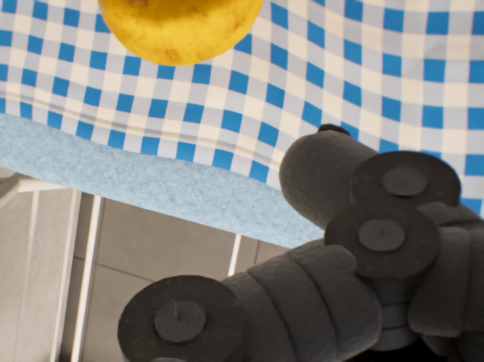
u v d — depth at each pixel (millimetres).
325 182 181
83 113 384
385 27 318
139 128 371
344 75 331
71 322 1480
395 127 324
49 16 383
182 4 283
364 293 136
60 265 1412
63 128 389
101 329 1456
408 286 136
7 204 1191
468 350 140
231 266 936
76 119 385
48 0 382
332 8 327
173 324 133
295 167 188
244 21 301
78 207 1419
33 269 1321
